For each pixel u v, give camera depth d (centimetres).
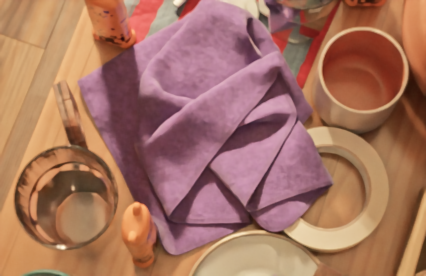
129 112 97.4
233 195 95.6
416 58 88.9
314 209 95.8
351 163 96.9
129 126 97.6
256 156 94.7
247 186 93.6
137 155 97.1
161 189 95.2
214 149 95.7
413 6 88.9
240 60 97.5
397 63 93.6
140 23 100.5
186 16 99.8
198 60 97.4
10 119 175.3
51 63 177.6
